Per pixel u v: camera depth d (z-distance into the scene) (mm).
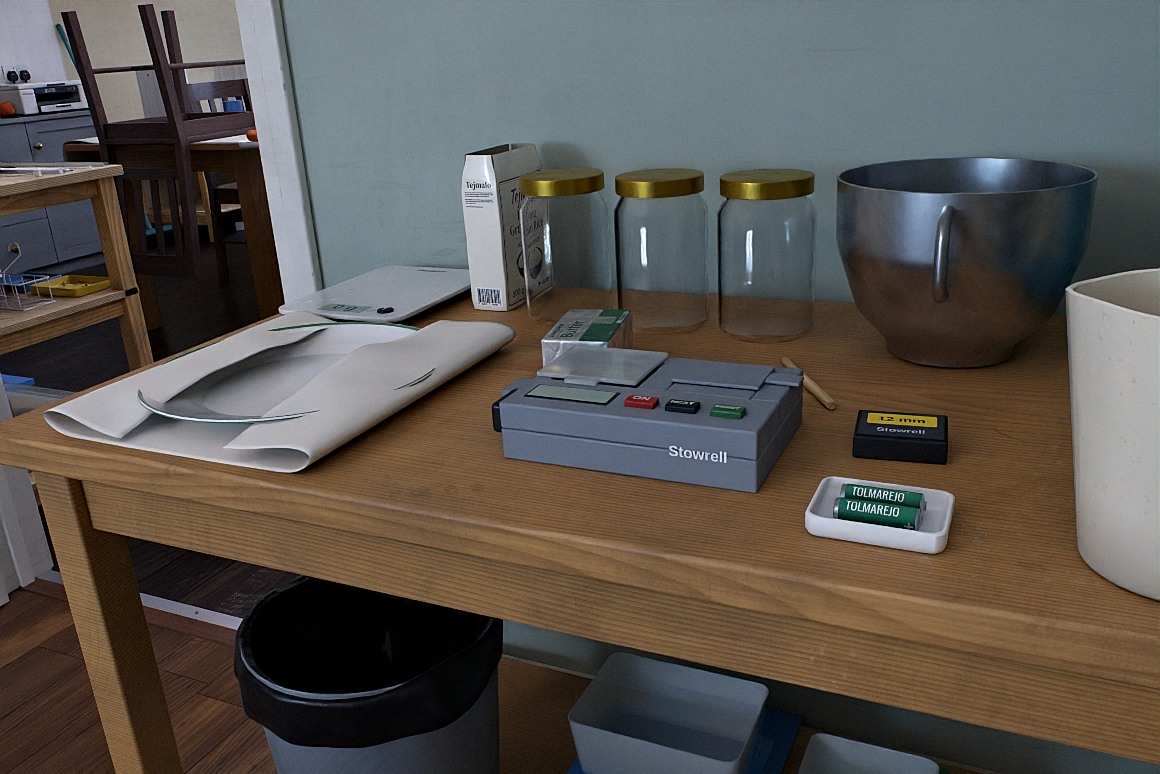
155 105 5579
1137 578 501
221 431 800
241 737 1583
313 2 1242
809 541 578
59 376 3464
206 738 1586
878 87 994
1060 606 501
